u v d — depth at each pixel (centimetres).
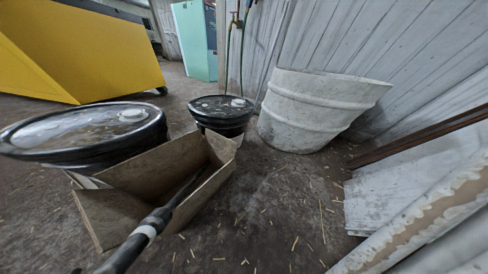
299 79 44.2
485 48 47.3
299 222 42.5
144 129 31.5
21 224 34.2
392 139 69.7
